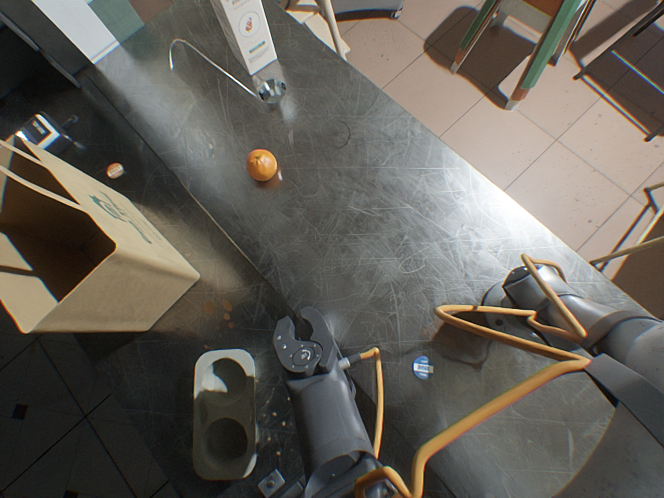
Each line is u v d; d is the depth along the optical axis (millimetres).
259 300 650
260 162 627
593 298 569
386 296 598
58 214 627
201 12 792
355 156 669
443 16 1875
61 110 800
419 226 624
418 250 613
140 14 2068
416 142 665
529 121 1680
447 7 1887
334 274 616
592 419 526
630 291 1451
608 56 1730
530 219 610
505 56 1781
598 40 1757
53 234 649
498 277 590
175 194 721
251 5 606
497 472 520
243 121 711
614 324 246
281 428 592
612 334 243
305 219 646
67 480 1459
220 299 657
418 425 545
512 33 1811
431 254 610
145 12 2068
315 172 668
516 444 527
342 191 654
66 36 757
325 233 636
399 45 1854
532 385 195
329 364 361
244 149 694
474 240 609
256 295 653
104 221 472
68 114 796
